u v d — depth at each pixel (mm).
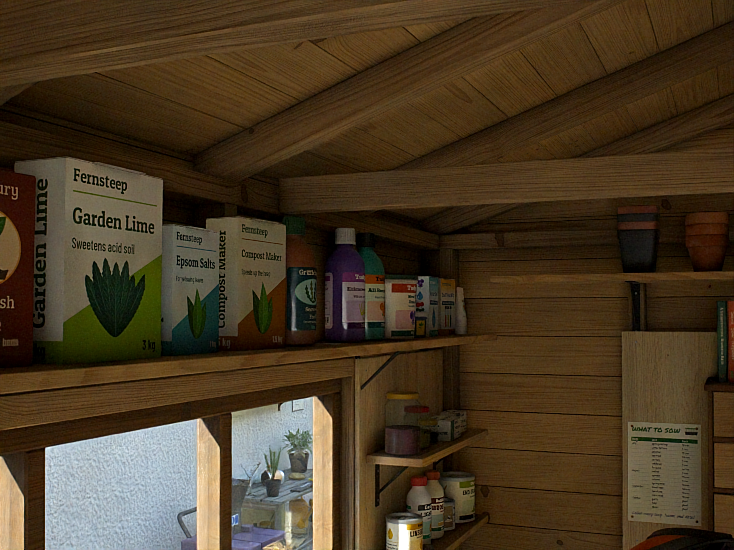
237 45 660
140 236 1146
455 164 2024
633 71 1868
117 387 1286
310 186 1724
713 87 2265
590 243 2502
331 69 1422
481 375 2689
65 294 1014
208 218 1424
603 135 2403
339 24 612
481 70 1635
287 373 1775
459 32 1400
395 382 2298
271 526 5047
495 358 2673
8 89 1015
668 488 2373
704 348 2352
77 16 685
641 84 1860
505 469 2645
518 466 2629
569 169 1518
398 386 2317
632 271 2315
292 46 1298
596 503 2530
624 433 2428
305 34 634
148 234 1162
